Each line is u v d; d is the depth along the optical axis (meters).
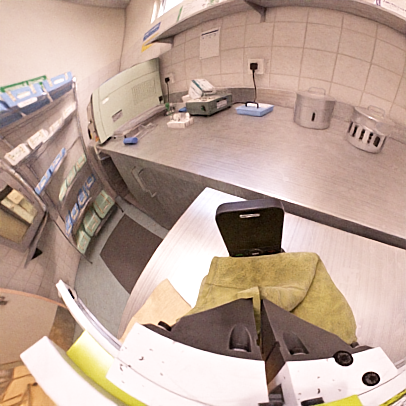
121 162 0.516
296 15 0.310
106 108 0.354
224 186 0.325
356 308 0.179
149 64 0.462
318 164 0.382
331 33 0.361
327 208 0.291
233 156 0.375
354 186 0.341
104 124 0.408
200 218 0.251
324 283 0.154
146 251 1.002
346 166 0.392
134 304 0.138
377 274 0.212
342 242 0.246
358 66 0.453
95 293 0.544
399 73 0.391
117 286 0.730
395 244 0.281
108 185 1.150
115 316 0.541
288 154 0.399
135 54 0.370
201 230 0.237
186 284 0.180
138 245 1.016
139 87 0.528
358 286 0.200
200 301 0.130
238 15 0.319
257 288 0.093
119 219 1.136
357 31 0.307
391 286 0.199
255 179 0.325
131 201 1.154
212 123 0.520
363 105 0.585
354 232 0.298
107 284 0.691
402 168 0.440
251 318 0.064
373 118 0.380
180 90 0.753
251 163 0.360
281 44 0.464
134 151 0.391
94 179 0.806
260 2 0.203
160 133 0.474
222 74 0.641
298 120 0.536
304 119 0.514
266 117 0.578
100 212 0.885
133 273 0.854
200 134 0.455
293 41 0.441
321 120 0.509
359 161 0.419
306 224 0.264
